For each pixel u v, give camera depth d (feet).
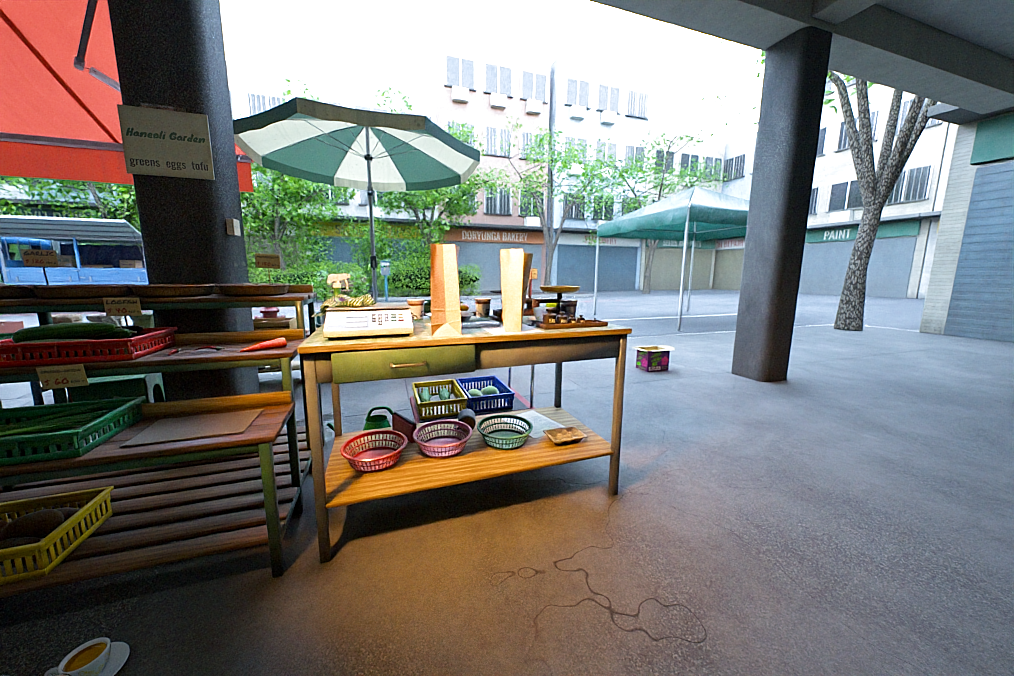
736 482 5.535
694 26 9.276
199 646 3.076
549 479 5.599
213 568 3.889
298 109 7.281
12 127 9.361
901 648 3.079
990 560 4.034
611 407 8.642
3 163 9.584
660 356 11.867
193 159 5.560
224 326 6.051
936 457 6.317
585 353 4.692
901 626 3.272
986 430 7.427
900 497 5.174
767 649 3.067
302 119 9.410
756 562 3.995
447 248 4.069
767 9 8.701
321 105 7.400
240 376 6.333
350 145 11.589
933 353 14.764
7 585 3.147
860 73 11.409
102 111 9.278
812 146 9.869
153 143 5.380
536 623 3.289
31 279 27.019
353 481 4.327
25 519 3.433
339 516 4.729
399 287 44.438
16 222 25.276
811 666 2.935
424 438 5.465
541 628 3.242
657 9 8.686
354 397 9.280
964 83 11.982
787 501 5.074
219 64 6.001
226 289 5.100
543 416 6.322
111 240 30.488
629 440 6.925
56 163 9.934
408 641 3.124
